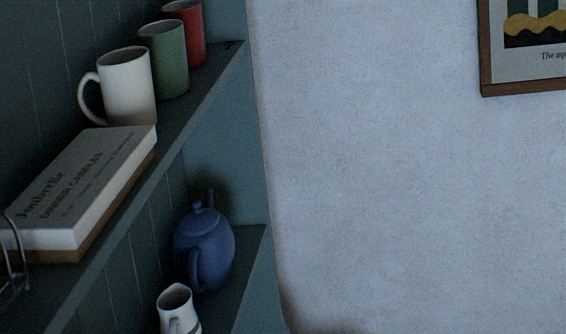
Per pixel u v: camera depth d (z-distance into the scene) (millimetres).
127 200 742
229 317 1103
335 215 1590
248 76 1307
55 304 569
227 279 1203
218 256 1150
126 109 891
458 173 1553
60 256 628
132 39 1036
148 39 1004
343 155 1557
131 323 1046
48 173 733
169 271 1228
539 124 1519
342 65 1513
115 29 1073
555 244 1580
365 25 1491
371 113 1533
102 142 803
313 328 1659
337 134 1547
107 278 978
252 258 1260
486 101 1514
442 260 1602
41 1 849
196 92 1050
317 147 1557
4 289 574
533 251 1586
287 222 1601
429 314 1635
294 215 1596
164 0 1284
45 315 555
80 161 756
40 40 841
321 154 1560
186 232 1150
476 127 1528
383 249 1603
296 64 1518
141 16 1184
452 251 1595
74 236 619
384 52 1502
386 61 1506
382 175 1563
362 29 1494
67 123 898
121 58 949
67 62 909
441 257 1600
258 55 1518
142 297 1098
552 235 1575
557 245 1580
